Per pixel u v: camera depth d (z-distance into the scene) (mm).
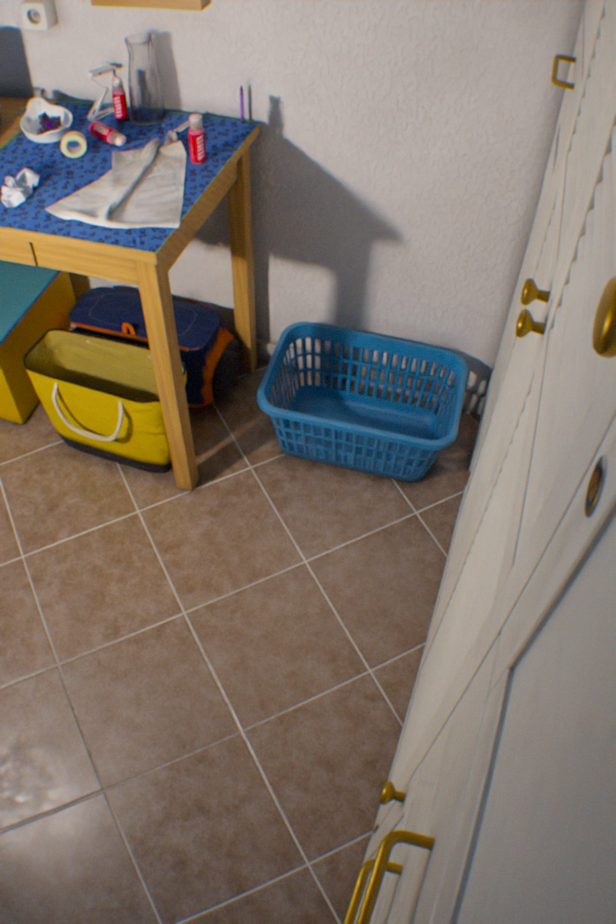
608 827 199
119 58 1574
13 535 1835
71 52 1593
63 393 1791
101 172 1464
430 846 508
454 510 1893
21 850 1362
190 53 1518
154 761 1495
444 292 1822
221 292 2071
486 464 1242
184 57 1530
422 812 648
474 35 1299
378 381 2040
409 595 1744
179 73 1566
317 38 1408
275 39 1437
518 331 772
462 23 1288
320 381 2095
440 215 1654
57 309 2061
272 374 1880
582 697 278
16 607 1710
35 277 1978
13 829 1388
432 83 1409
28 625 1683
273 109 1574
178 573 1777
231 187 1685
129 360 1860
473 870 366
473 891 346
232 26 1439
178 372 1605
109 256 1375
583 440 404
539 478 582
